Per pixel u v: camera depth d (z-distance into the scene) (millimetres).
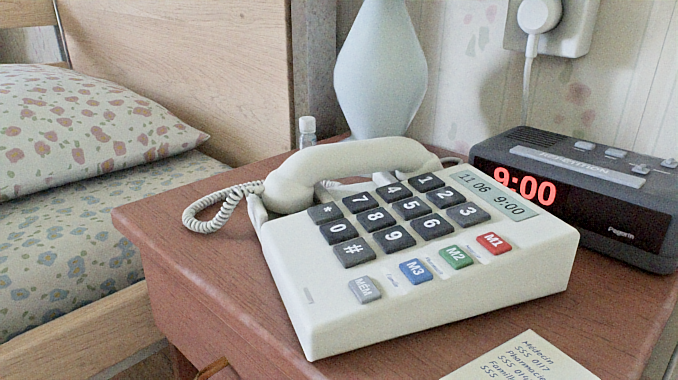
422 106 663
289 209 400
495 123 593
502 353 292
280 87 682
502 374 277
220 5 724
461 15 581
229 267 376
